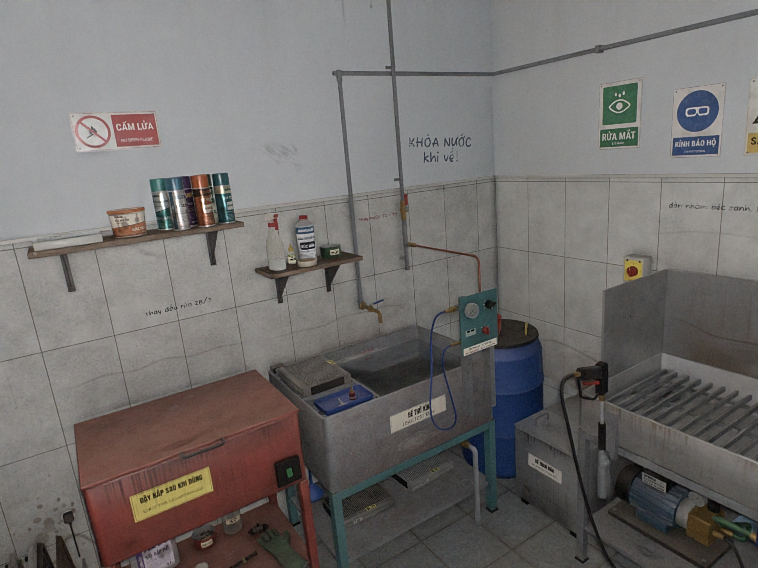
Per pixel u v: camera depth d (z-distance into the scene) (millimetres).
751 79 1873
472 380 2290
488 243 3106
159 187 1965
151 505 1714
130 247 2030
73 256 1928
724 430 1847
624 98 2285
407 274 2808
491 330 2297
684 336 2254
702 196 2091
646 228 2318
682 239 2193
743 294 2021
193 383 2260
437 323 2989
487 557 2316
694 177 2101
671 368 2329
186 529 1797
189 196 2028
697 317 2190
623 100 2291
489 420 2460
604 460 1950
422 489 2552
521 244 2969
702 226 2114
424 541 2441
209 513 1834
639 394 2145
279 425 1930
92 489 1605
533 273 2938
